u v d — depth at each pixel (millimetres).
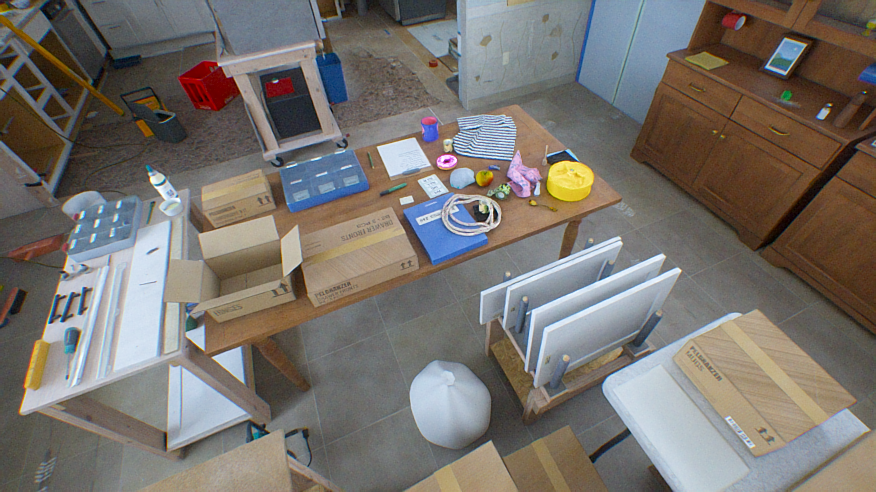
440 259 1495
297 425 1845
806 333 2037
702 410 1118
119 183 3204
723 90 2264
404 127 3576
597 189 1754
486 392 1639
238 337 1327
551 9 3359
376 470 1702
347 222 1557
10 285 2512
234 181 1743
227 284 1475
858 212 1859
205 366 1407
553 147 1986
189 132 3698
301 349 2112
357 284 1403
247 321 1369
